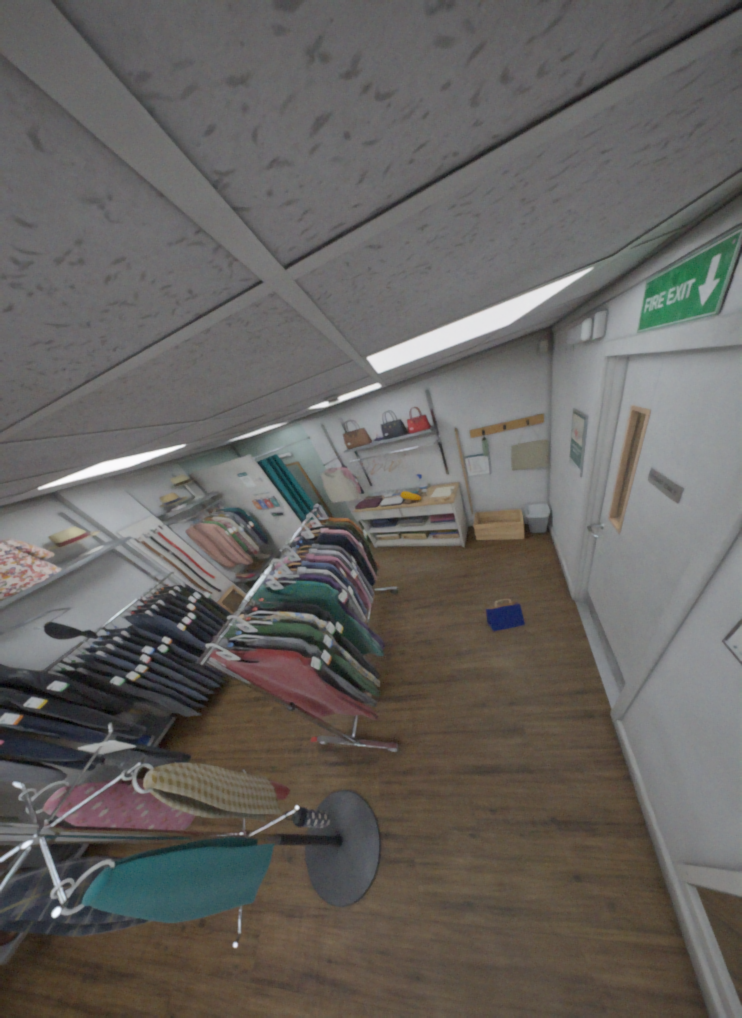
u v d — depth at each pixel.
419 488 3.209
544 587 2.168
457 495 2.887
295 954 0.988
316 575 1.275
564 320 1.493
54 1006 1.045
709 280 0.503
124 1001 1.008
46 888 0.522
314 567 1.417
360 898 1.056
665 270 0.624
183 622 1.983
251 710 1.959
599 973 0.803
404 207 0.205
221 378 0.488
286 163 0.145
